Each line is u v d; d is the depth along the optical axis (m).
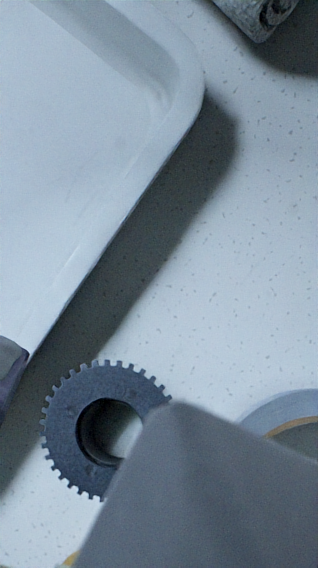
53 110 0.277
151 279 0.301
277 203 0.291
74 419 0.287
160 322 0.306
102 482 0.295
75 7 0.257
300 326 0.307
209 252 0.297
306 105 0.280
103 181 0.285
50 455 0.292
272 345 0.309
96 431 0.321
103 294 0.303
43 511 0.333
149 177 0.257
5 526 0.335
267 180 0.289
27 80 0.273
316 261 0.298
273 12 0.251
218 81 0.277
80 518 0.334
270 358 0.311
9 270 0.296
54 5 0.262
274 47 0.273
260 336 0.308
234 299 0.303
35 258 0.295
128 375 0.282
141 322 0.306
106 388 0.283
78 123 0.278
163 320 0.306
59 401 0.285
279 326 0.307
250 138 0.284
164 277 0.301
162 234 0.295
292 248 0.297
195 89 0.248
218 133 0.283
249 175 0.288
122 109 0.277
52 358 0.311
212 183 0.289
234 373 0.313
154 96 0.274
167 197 0.291
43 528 0.335
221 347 0.310
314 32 0.271
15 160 0.283
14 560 0.340
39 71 0.272
